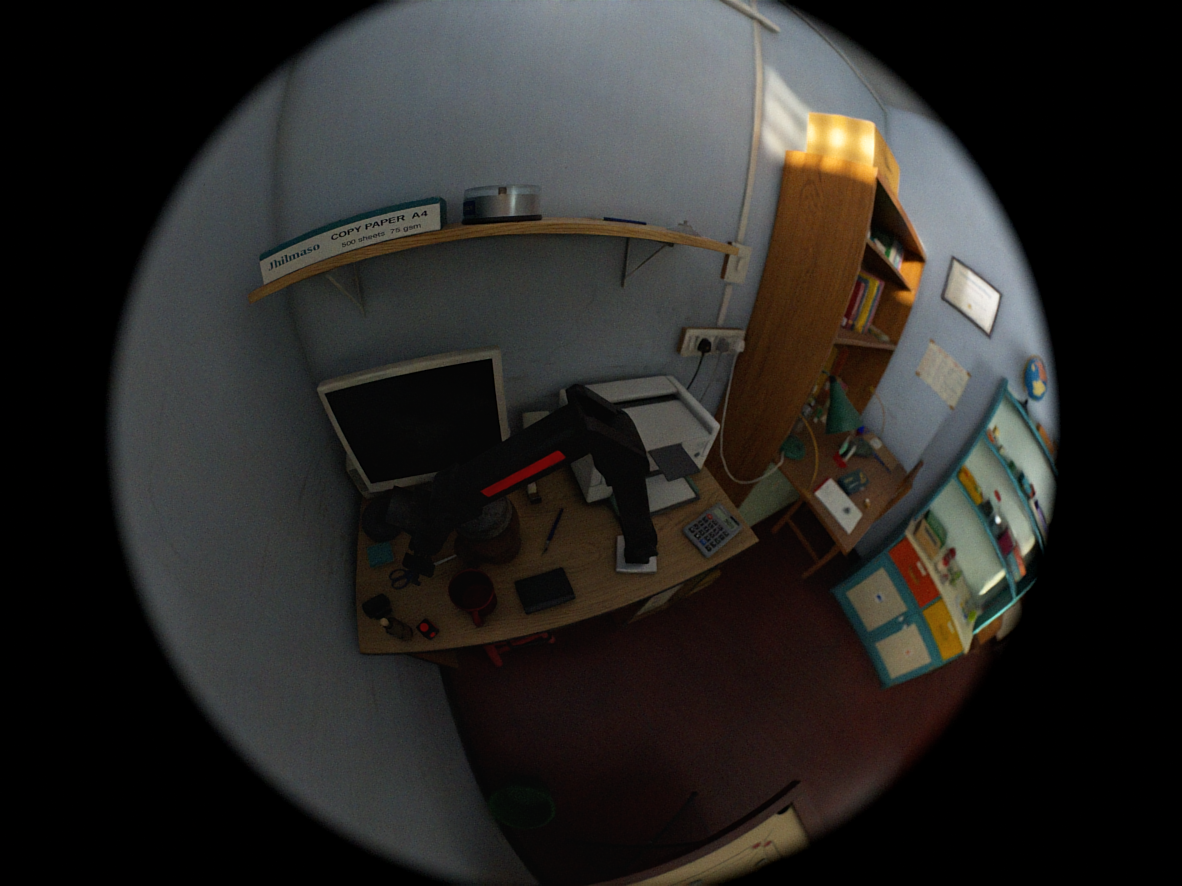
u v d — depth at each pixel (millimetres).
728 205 607
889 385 1005
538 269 610
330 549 486
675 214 601
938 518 695
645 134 437
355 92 164
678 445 704
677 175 526
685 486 798
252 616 174
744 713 762
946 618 374
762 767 504
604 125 407
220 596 127
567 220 421
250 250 223
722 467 1181
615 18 167
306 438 486
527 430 372
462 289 579
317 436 539
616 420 390
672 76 316
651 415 782
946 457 678
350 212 361
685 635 1099
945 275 478
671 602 1138
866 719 472
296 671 203
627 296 727
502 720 769
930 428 775
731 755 603
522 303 652
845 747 395
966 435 547
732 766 554
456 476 393
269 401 352
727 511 738
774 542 1463
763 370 892
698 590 1271
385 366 467
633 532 516
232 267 188
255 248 236
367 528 595
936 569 540
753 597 1220
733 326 912
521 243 557
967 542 470
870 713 489
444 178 402
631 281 701
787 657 939
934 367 703
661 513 752
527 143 403
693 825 318
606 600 574
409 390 499
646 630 1125
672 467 650
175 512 89
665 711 826
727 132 444
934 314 627
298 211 292
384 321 550
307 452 482
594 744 716
